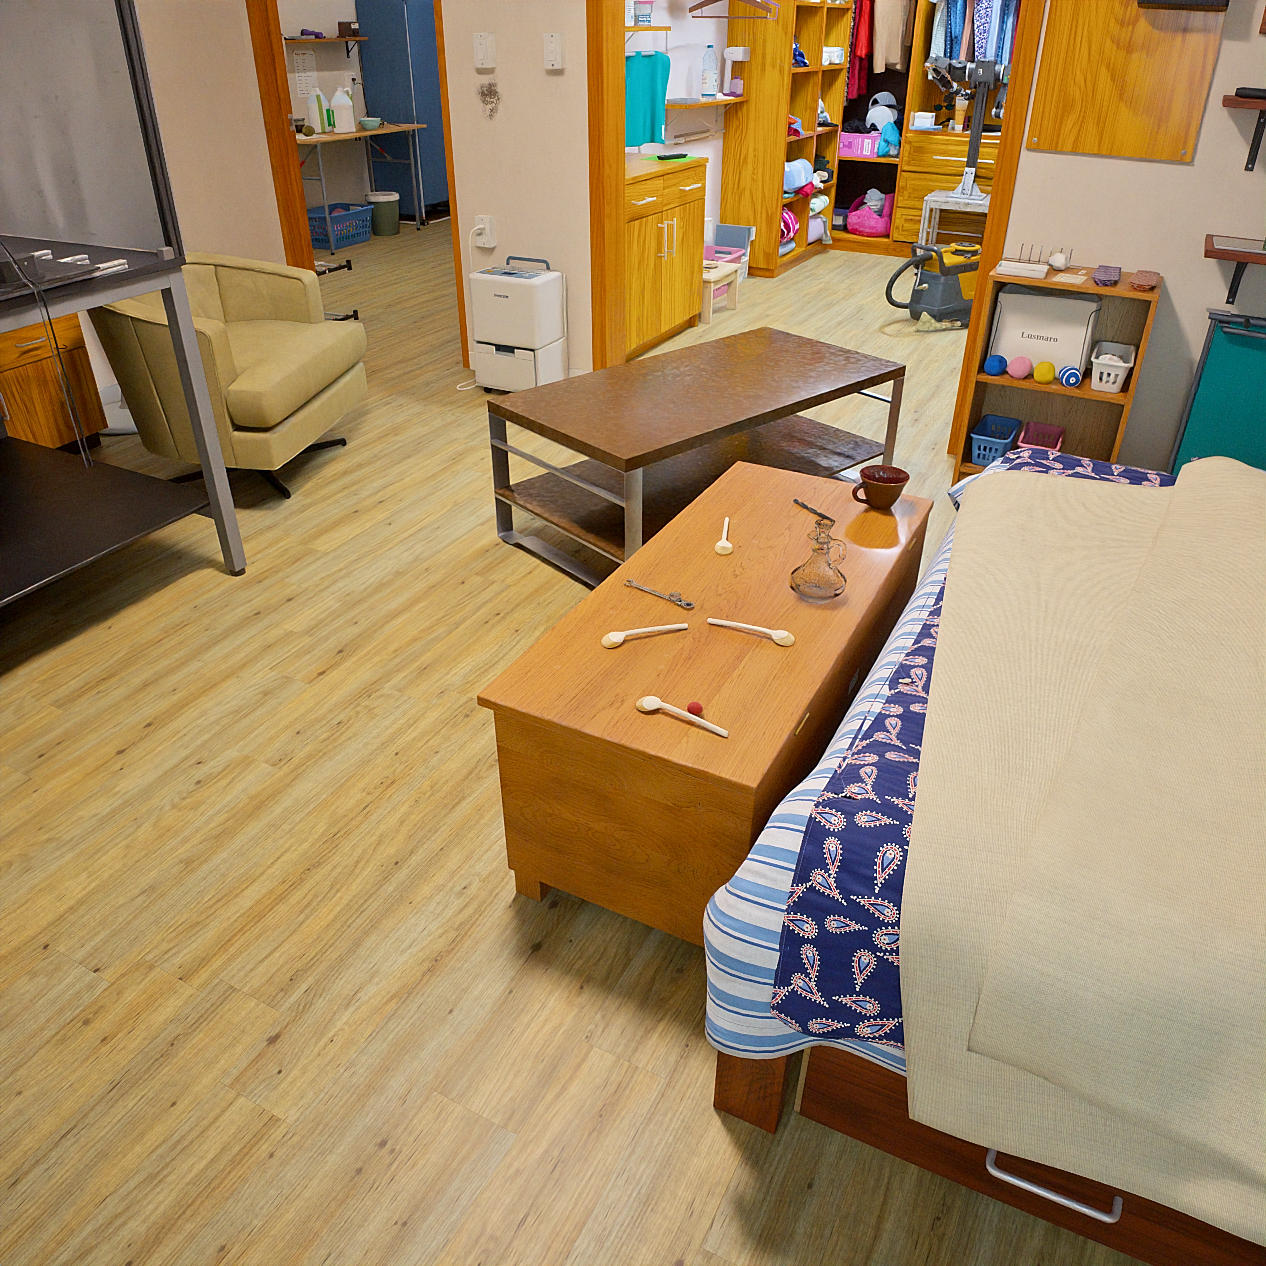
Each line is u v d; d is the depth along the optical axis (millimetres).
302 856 1906
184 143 4100
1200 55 2723
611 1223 1320
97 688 2376
